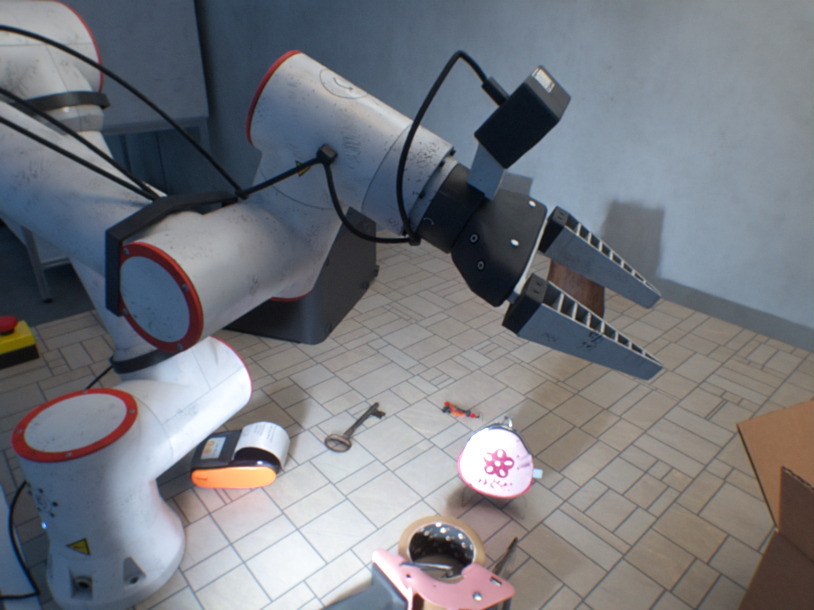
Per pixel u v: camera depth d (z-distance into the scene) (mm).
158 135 4029
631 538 722
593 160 1581
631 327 1218
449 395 987
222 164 3383
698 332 1204
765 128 1251
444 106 1934
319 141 393
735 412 960
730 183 1337
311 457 842
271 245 414
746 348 1149
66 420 584
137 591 623
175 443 641
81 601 606
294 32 2449
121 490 584
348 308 1246
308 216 433
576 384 1024
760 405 978
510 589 588
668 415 949
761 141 1264
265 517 741
